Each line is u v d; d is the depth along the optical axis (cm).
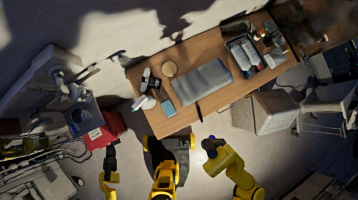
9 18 20.5
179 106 90.3
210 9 68.7
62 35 39.0
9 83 38.5
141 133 179.9
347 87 166.9
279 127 104.9
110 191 71.3
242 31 91.9
